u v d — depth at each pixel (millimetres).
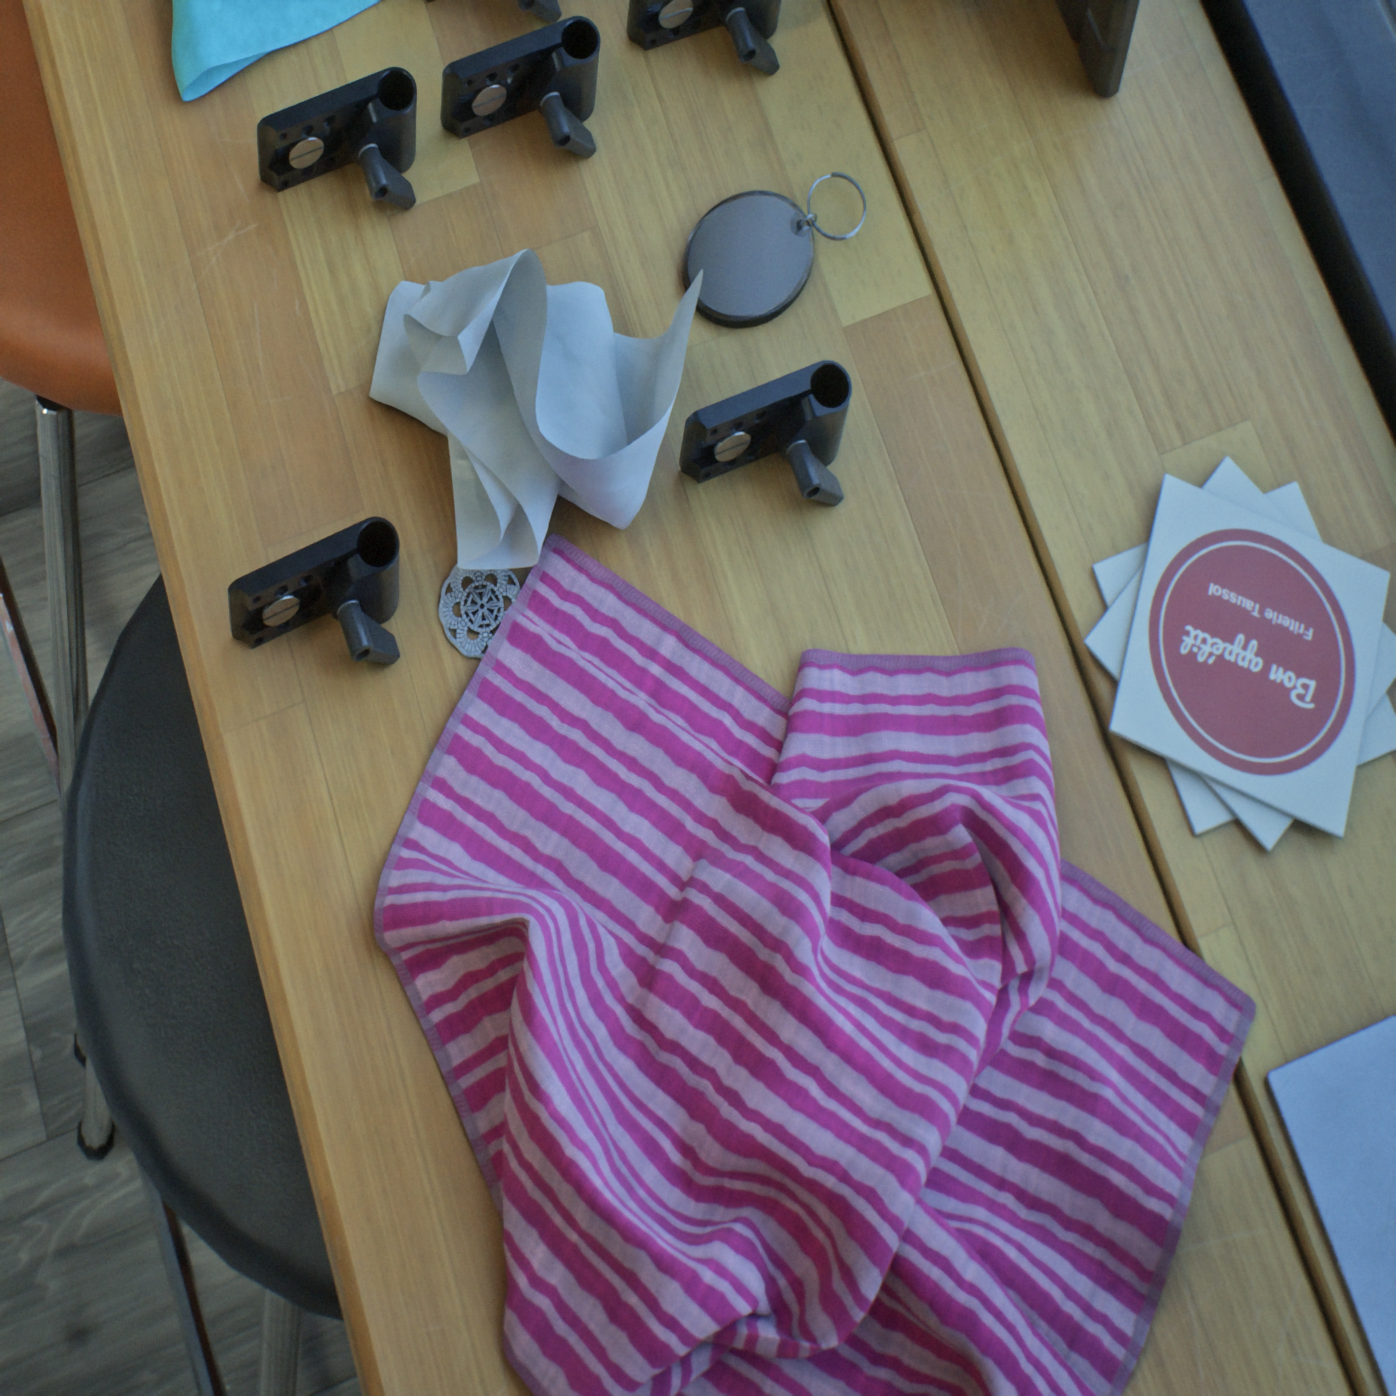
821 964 1020
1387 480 1135
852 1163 977
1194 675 1092
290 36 1202
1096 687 1097
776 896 1025
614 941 1043
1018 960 1029
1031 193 1185
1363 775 1084
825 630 1102
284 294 1156
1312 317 1164
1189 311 1164
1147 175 1190
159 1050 1323
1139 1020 1041
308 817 1066
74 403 1489
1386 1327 997
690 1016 1026
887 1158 977
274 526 1114
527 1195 994
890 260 1169
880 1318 990
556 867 1057
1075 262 1172
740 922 1026
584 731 1079
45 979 2023
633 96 1199
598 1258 978
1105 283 1168
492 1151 1015
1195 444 1139
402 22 1211
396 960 1042
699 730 1082
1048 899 1034
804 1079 995
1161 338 1158
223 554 1109
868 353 1152
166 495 1118
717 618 1103
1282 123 1192
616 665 1092
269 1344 1372
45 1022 2010
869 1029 1004
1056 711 1091
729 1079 1008
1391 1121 1027
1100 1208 1004
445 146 1186
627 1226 971
